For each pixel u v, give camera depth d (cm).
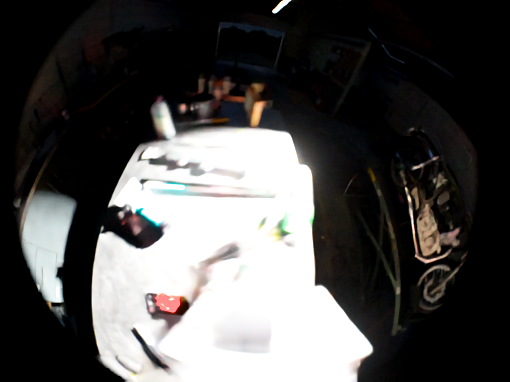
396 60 198.8
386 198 100.8
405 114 172.2
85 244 73.1
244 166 54.0
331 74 274.6
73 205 64.4
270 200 52.1
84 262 61.6
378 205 174.3
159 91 217.1
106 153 142.7
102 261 25.6
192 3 191.5
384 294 83.4
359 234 134.6
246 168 53.5
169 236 38.3
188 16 224.0
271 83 381.7
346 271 110.0
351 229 142.1
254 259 15.2
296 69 377.8
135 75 120.6
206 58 467.0
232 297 5.8
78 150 69.1
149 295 25.3
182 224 41.5
